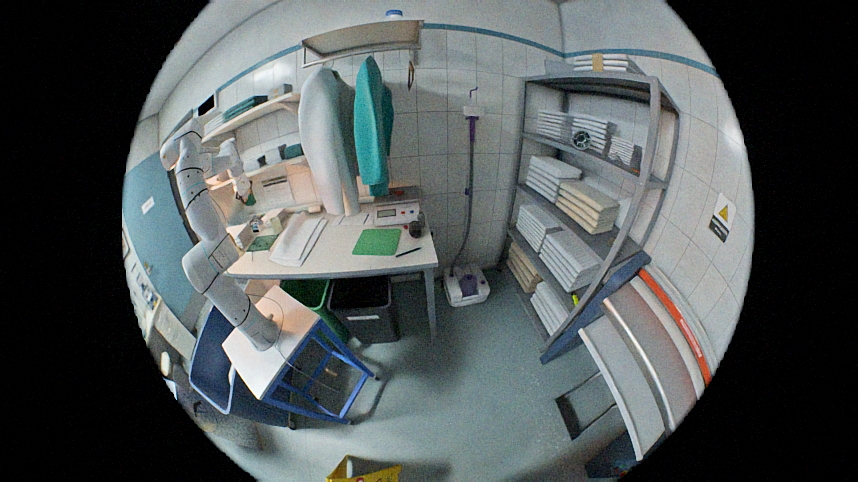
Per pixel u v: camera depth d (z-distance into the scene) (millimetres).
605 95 781
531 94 1159
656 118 307
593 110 944
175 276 644
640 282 553
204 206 261
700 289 248
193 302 869
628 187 814
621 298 540
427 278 938
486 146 1334
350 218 1180
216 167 455
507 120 1251
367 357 1186
